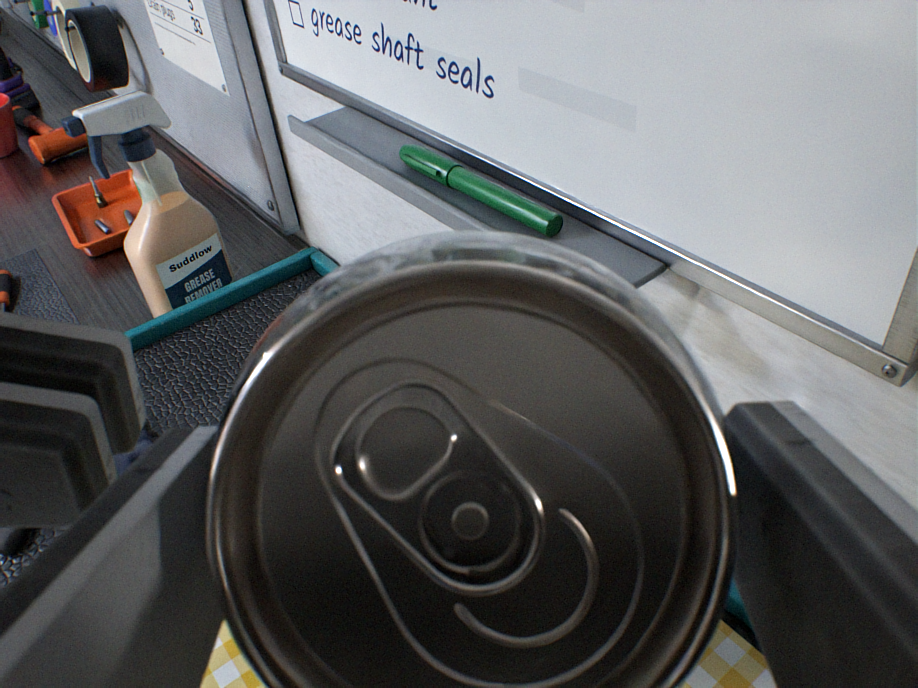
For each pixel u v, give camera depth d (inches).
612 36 13.59
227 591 2.95
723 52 11.89
